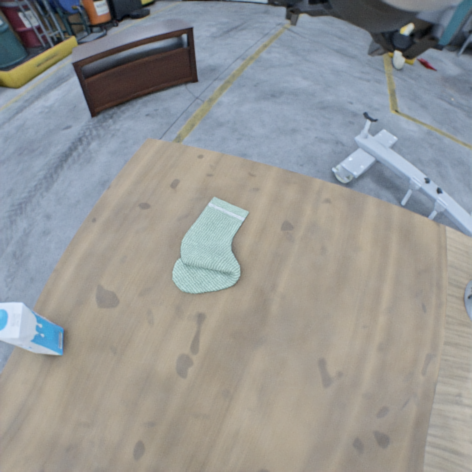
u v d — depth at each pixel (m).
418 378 0.412
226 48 2.738
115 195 0.613
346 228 0.569
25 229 1.508
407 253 0.540
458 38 3.464
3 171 1.816
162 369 0.433
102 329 0.462
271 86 2.241
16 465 0.331
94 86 1.854
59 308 0.477
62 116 2.150
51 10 2.851
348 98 2.196
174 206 0.595
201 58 2.587
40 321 0.378
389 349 0.444
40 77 2.763
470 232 1.276
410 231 0.568
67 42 2.981
